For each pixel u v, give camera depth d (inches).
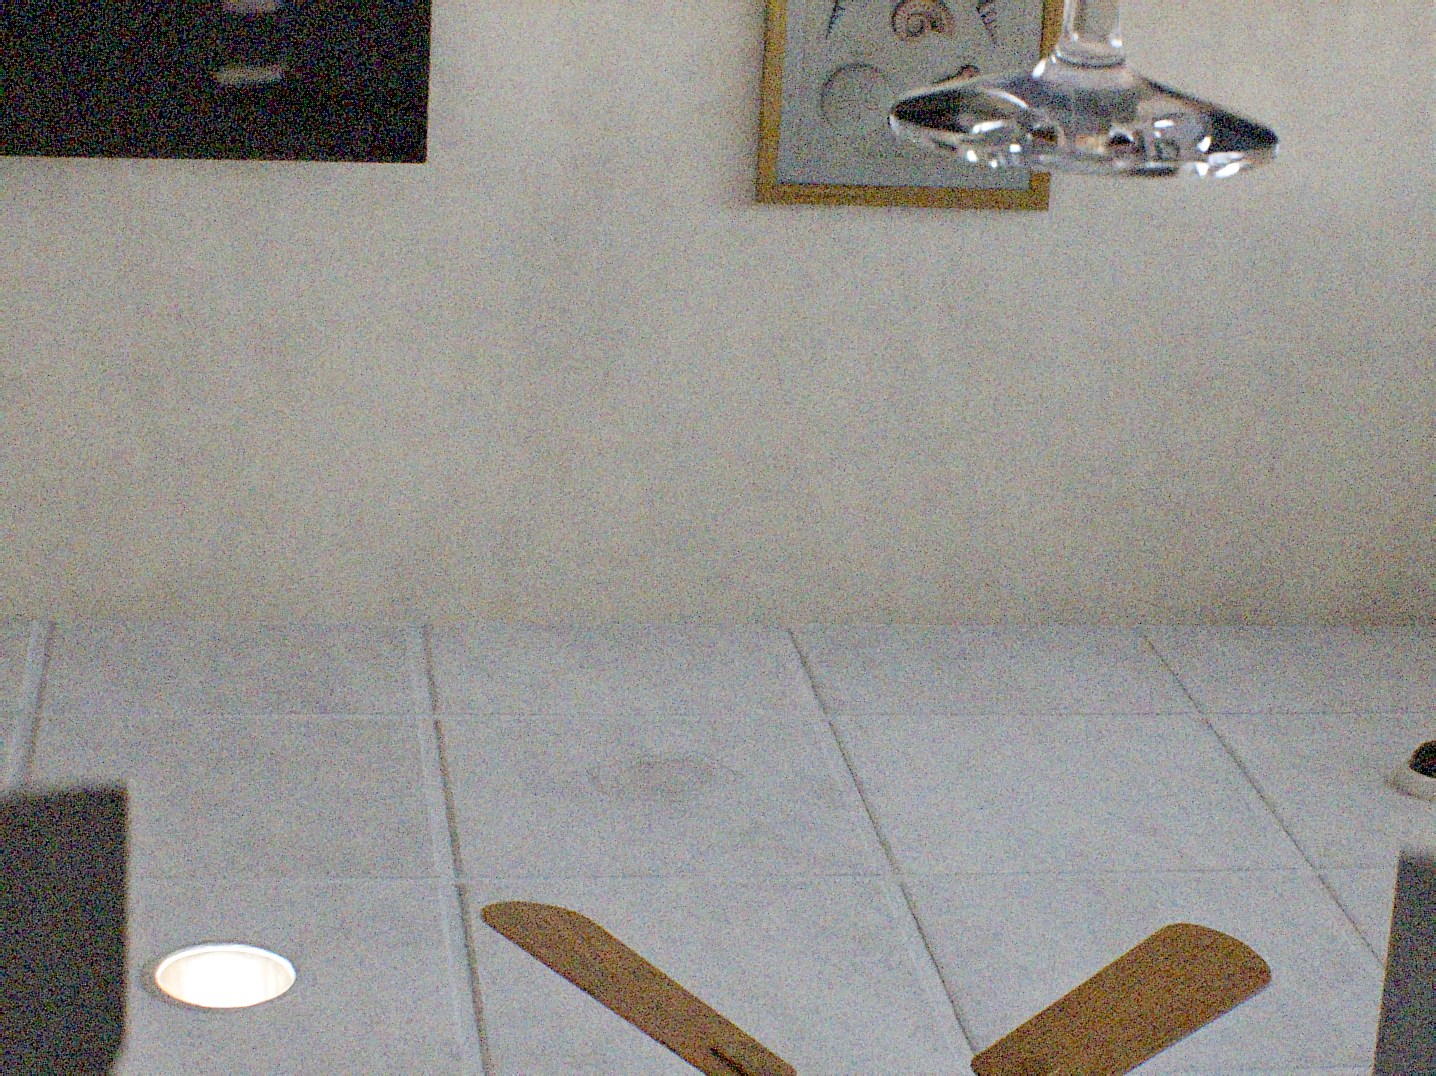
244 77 200.11
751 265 212.50
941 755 199.61
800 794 192.33
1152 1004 133.26
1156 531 222.73
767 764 196.42
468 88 206.00
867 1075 159.40
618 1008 128.84
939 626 222.01
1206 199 216.05
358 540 213.94
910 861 184.19
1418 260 219.75
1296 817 193.59
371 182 206.84
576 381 213.01
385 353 210.40
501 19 204.99
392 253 208.47
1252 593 225.30
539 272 210.39
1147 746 202.98
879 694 208.70
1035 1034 129.27
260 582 213.74
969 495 219.77
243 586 213.64
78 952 4.50
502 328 211.14
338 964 167.04
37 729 194.00
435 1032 160.63
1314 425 222.21
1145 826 191.00
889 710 206.16
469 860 180.44
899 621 221.75
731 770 195.17
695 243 211.46
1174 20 211.95
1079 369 218.28
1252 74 213.91
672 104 208.42
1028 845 187.35
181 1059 155.96
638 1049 160.39
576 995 165.55
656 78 207.73
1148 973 135.37
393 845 181.67
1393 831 192.37
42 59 197.72
